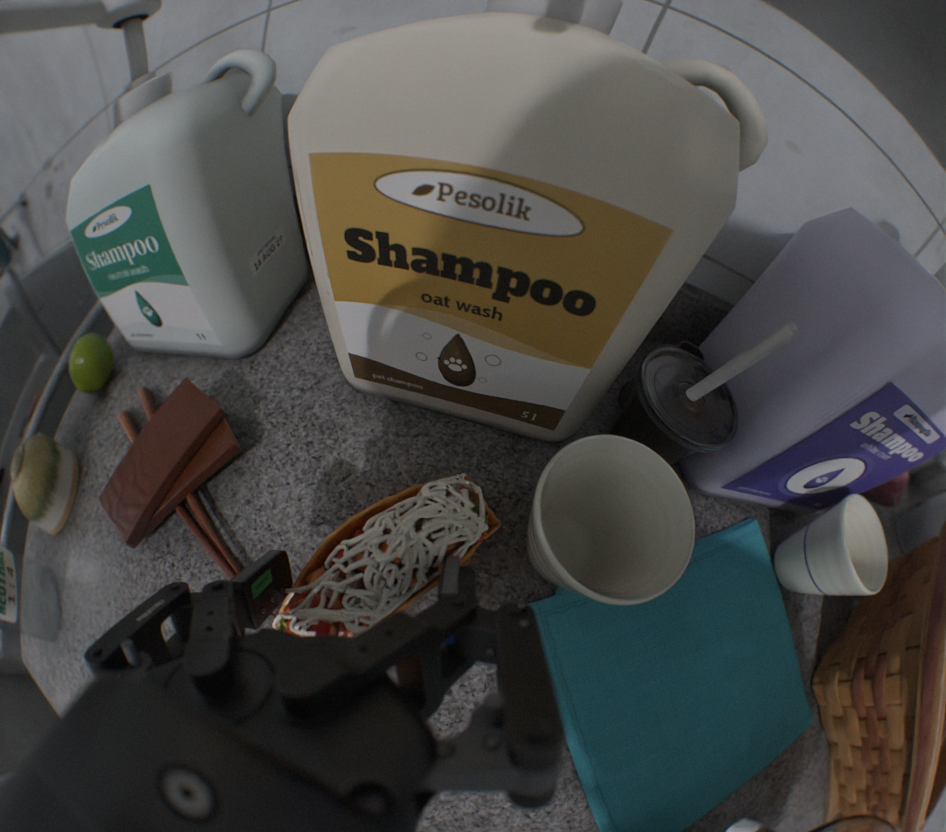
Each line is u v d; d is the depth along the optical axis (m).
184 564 0.169
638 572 0.172
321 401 0.235
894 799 0.093
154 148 0.053
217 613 0.077
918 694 0.109
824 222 0.128
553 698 0.070
